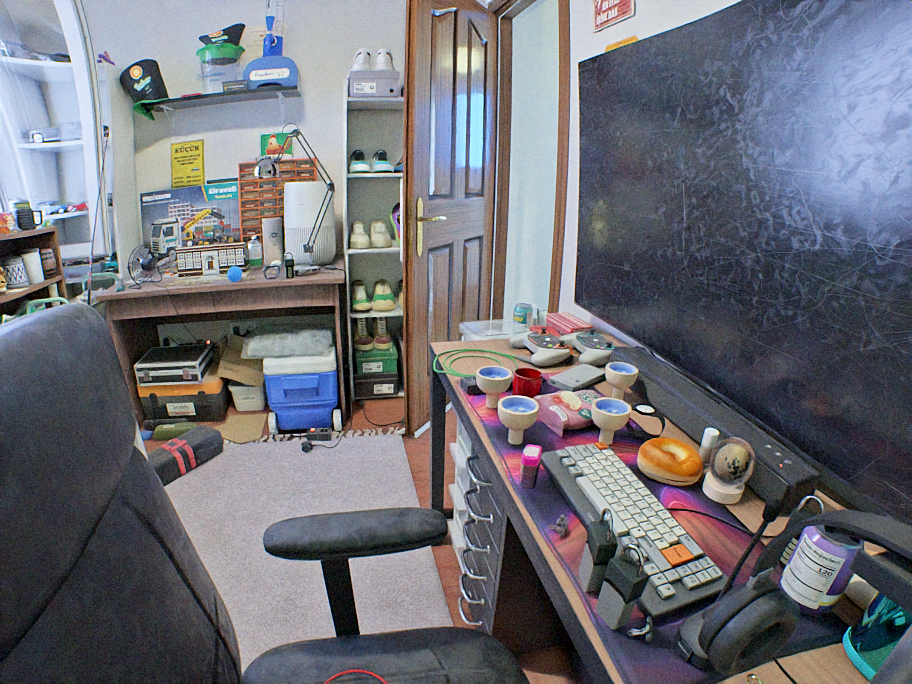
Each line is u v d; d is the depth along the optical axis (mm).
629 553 539
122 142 1954
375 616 1230
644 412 811
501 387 914
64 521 273
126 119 1965
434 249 2075
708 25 719
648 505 616
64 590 272
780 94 606
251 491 1747
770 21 596
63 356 319
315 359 2091
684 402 854
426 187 1898
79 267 2045
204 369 2215
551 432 864
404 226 1870
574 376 1063
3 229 1446
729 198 786
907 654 227
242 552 1427
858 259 528
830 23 520
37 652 240
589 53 1362
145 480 455
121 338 1971
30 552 235
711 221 851
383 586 1344
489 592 1054
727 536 568
